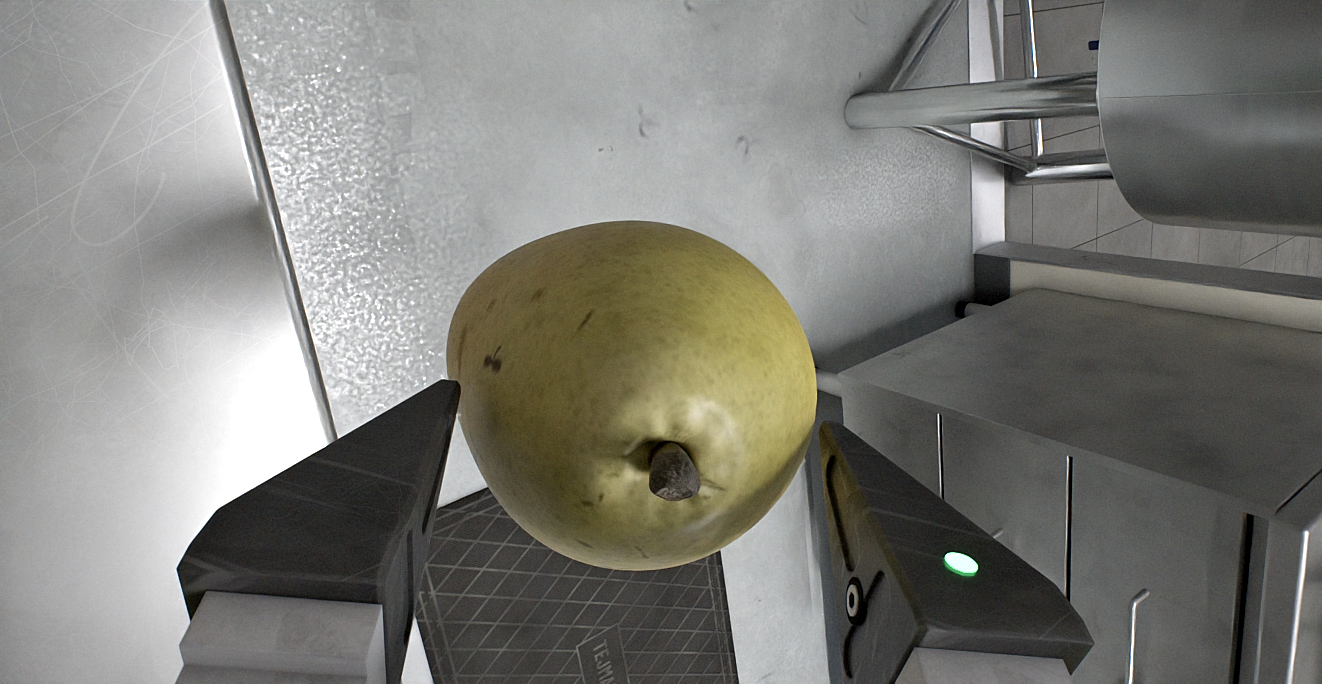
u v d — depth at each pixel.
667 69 1.383
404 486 0.130
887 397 1.437
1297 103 1.092
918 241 1.828
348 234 1.136
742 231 1.535
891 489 0.151
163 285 0.255
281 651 0.104
